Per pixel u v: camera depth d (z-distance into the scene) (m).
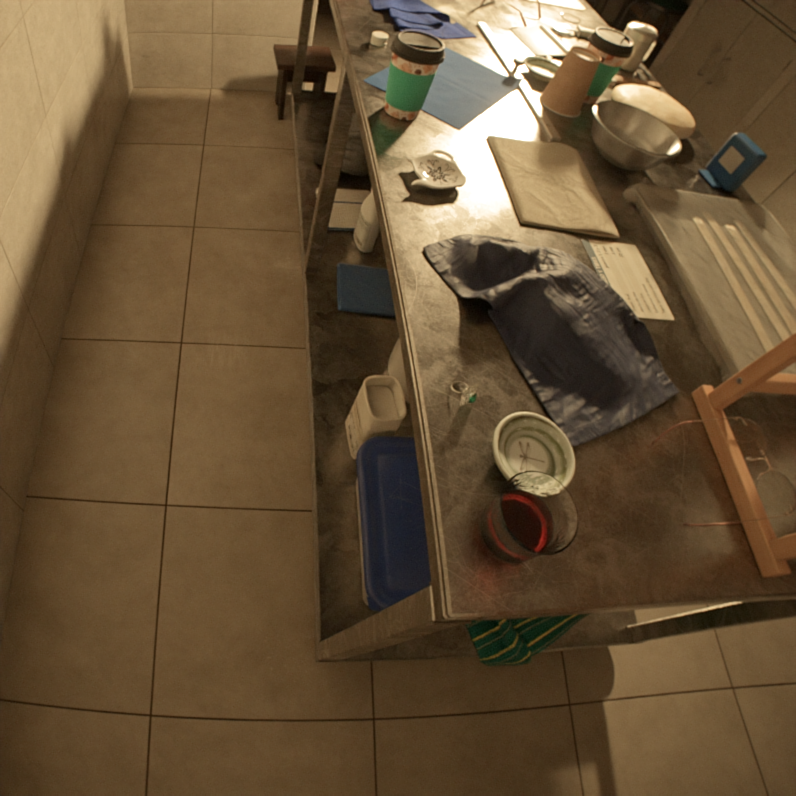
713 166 0.863
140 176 2.070
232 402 1.571
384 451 1.135
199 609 1.278
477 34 1.094
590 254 0.722
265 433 1.525
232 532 1.379
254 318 1.728
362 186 1.819
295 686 1.194
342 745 1.128
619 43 0.853
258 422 1.542
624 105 0.854
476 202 0.763
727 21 1.954
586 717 1.153
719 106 2.022
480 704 1.175
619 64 0.879
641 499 0.531
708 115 2.084
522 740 1.130
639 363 0.619
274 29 2.165
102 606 1.269
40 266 1.427
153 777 1.078
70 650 1.211
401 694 1.188
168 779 1.078
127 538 1.359
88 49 1.642
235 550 1.356
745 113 1.899
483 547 0.502
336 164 1.253
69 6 1.396
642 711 1.157
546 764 1.100
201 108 2.340
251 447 1.502
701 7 2.080
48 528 1.360
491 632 1.095
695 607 1.291
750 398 0.608
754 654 1.225
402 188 0.767
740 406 0.601
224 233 1.918
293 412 1.563
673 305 0.684
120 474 1.446
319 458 1.297
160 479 1.444
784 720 1.140
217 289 1.783
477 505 0.524
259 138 2.230
